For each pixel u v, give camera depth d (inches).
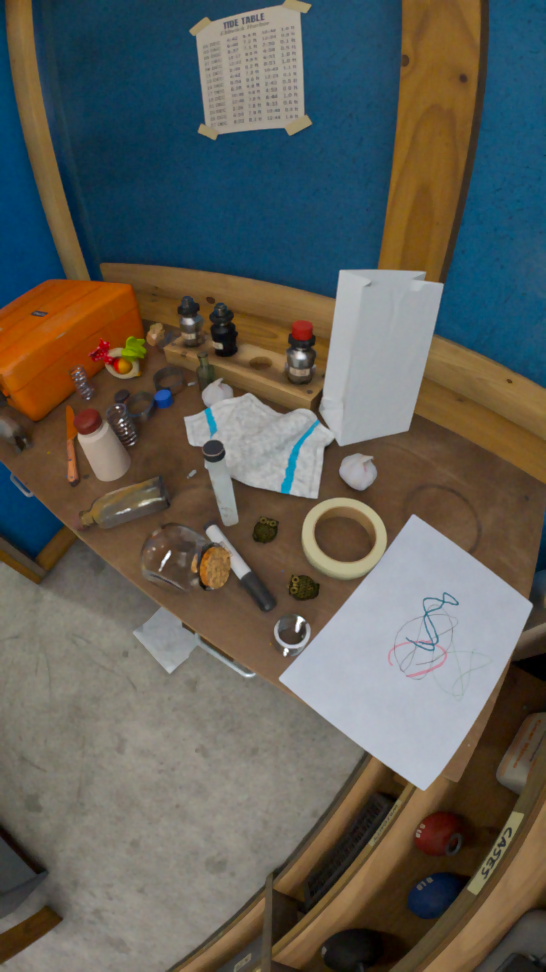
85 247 32.42
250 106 12.70
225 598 15.63
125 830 32.39
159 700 42.90
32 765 36.13
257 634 14.74
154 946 20.87
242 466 18.11
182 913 25.26
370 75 8.13
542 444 20.42
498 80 4.77
